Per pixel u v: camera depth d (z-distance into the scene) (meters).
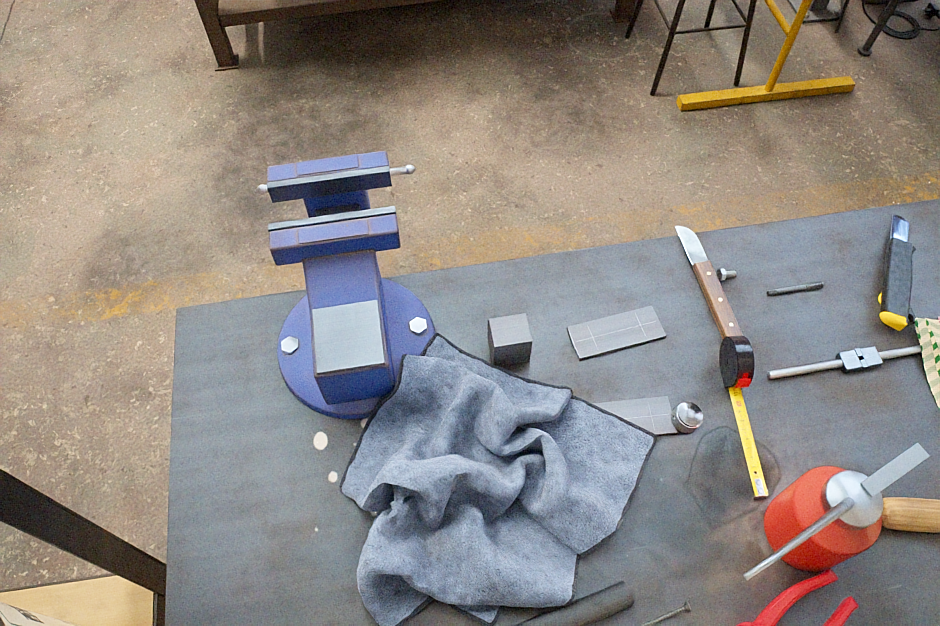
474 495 0.665
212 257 1.842
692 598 0.641
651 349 0.773
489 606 0.635
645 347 0.774
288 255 0.691
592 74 2.188
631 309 0.799
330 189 0.735
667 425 0.722
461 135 2.057
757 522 0.676
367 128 2.074
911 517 0.654
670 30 1.968
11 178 1.990
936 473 0.698
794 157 2.011
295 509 0.685
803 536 0.504
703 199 1.932
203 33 2.304
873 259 0.832
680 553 0.662
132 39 2.294
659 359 0.766
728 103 2.109
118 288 1.795
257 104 2.130
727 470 0.703
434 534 0.656
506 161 2.005
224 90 2.163
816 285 0.806
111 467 1.553
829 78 2.138
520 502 0.683
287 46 2.265
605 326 0.782
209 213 1.917
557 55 2.234
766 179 1.969
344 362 0.664
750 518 0.678
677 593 0.644
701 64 2.212
